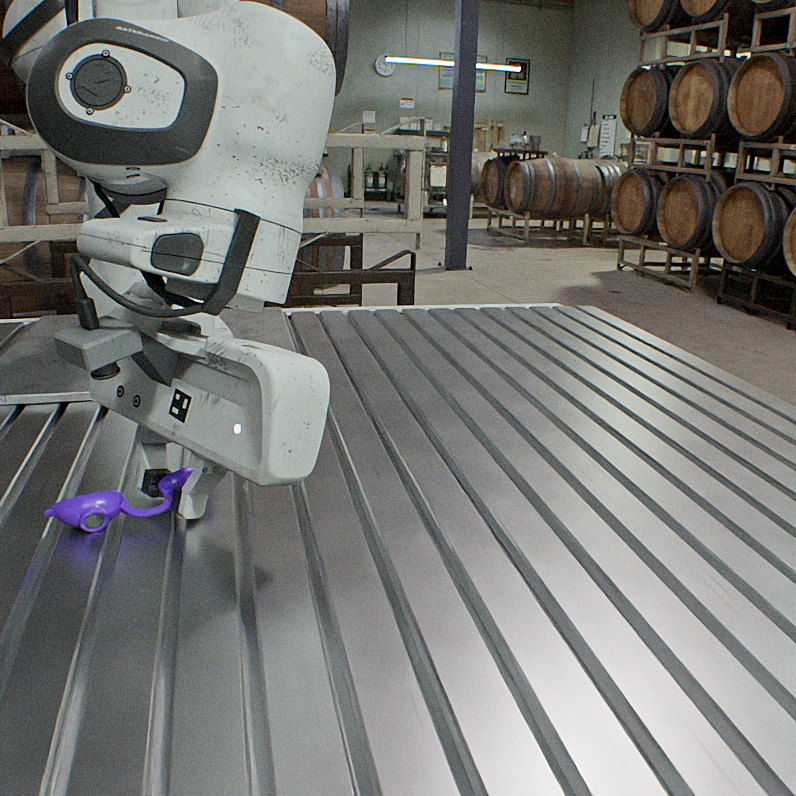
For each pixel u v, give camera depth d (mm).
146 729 281
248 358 382
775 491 506
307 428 396
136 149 375
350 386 701
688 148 5371
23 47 612
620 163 7749
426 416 631
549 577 399
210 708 295
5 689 295
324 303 2682
